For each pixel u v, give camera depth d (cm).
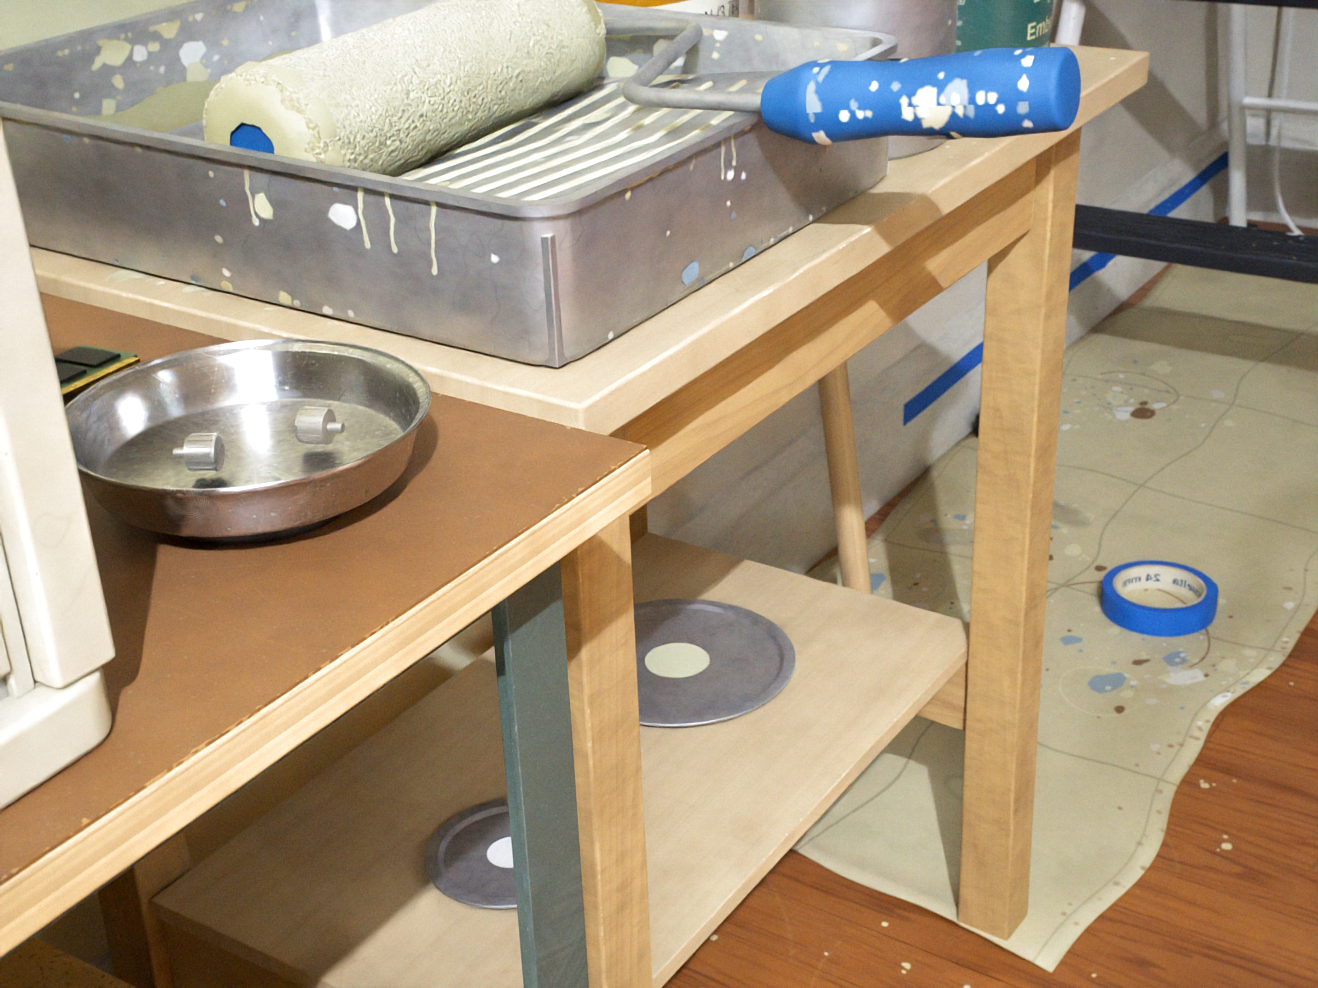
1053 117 69.5
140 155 78.2
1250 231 192.5
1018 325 112.9
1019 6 100.9
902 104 71.9
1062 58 69.2
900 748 155.4
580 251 69.3
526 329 70.1
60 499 42.9
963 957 132.8
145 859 104.4
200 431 59.1
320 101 75.1
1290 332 230.8
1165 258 191.6
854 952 133.6
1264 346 227.3
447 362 71.8
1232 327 233.0
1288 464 199.2
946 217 99.3
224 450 56.3
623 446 59.8
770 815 109.5
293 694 47.9
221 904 104.4
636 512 139.9
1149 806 147.3
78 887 43.2
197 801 45.8
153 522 53.0
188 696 47.6
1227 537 185.5
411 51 80.4
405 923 102.2
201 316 77.5
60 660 44.0
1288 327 232.2
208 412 60.4
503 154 82.0
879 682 121.7
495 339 71.2
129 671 48.8
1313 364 221.9
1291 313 236.1
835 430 145.8
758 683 121.3
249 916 103.4
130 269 82.4
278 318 76.6
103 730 45.6
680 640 126.4
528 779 63.6
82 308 72.6
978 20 100.4
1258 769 151.6
